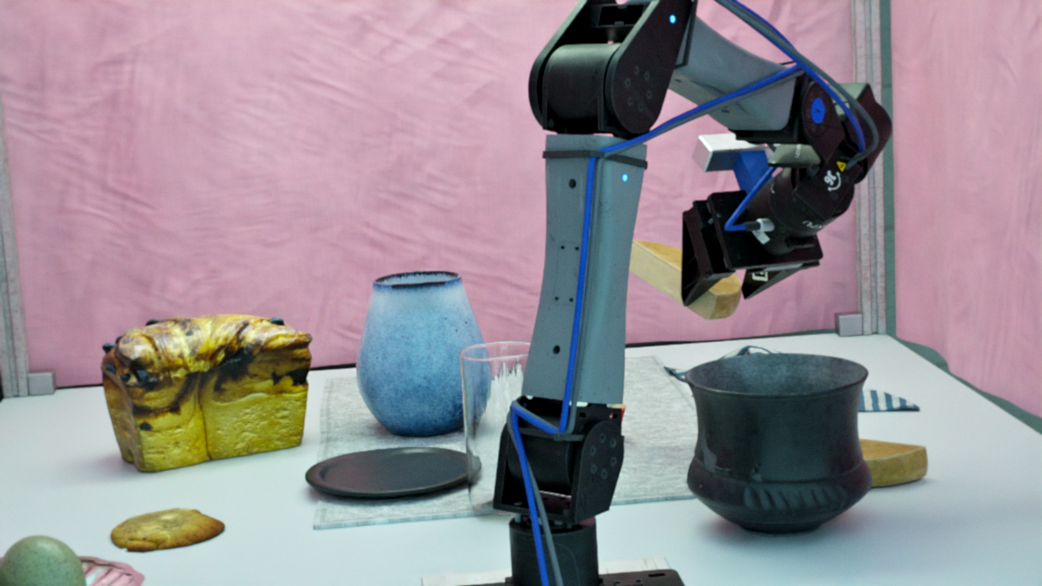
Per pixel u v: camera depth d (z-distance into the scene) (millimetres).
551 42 1349
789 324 2339
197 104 2207
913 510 1560
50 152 2213
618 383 1328
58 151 2214
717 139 1646
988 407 1898
